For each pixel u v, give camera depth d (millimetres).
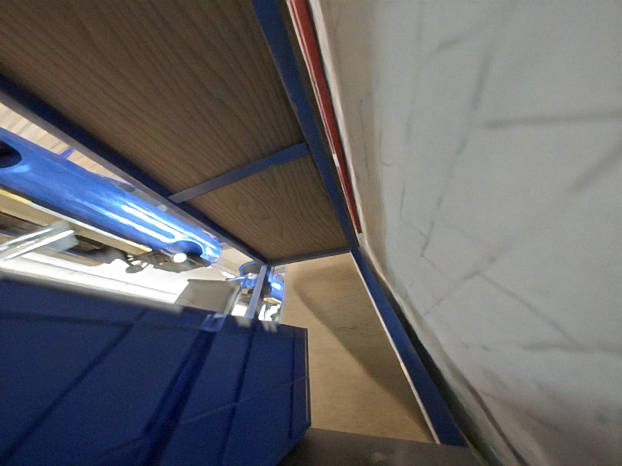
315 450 251
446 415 283
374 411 415
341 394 463
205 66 284
